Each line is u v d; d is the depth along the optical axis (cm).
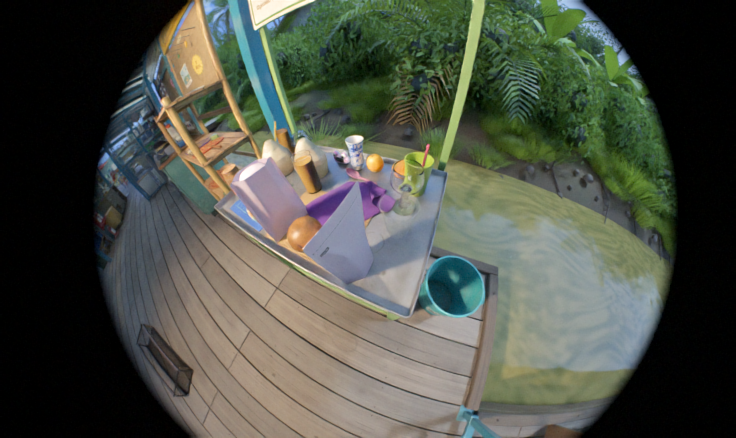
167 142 91.1
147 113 120.9
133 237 118.9
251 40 37.7
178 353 55.9
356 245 26.6
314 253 18.2
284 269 113.4
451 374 70.9
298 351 78.5
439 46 226.2
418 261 36.6
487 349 74.2
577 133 207.4
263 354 74.2
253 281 105.3
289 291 102.9
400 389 67.6
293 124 65.1
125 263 86.9
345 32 294.3
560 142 237.8
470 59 27.3
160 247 115.3
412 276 34.4
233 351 71.2
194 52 35.2
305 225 31.7
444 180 55.3
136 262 94.2
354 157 54.8
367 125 346.1
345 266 25.9
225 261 114.0
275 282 106.4
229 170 42.8
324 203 46.0
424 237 40.7
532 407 53.9
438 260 78.1
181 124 40.4
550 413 38.5
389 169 59.7
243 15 27.4
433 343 83.3
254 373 65.2
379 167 54.6
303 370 71.6
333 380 69.6
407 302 30.9
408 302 30.9
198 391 44.1
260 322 86.9
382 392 66.3
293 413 53.8
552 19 159.6
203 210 130.7
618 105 162.8
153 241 119.5
